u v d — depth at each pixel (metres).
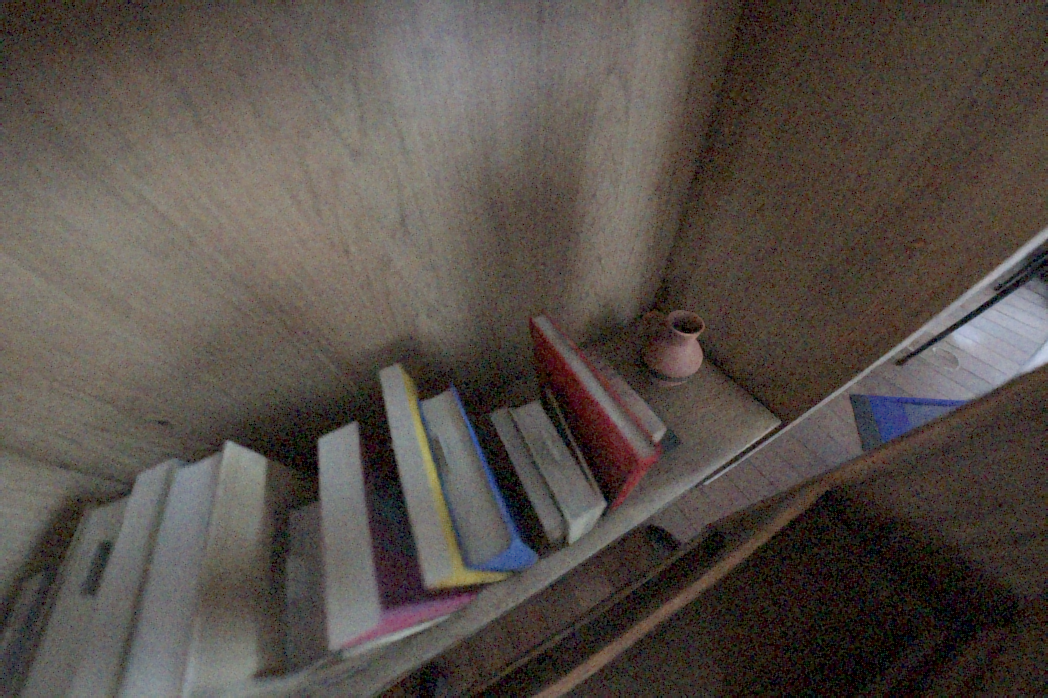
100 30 0.121
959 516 0.194
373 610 0.150
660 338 0.398
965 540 0.195
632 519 0.343
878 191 0.227
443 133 0.218
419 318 0.321
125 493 0.281
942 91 0.178
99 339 0.198
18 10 0.107
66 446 0.231
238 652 0.146
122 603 0.143
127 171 0.155
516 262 0.332
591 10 0.207
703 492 0.737
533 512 0.361
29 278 0.160
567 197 0.305
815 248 0.284
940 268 0.212
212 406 0.275
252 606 0.166
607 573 0.654
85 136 0.139
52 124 0.131
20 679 0.130
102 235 0.166
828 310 0.296
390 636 0.198
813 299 0.304
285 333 0.263
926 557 0.222
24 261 0.155
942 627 0.221
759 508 0.386
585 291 0.424
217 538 0.165
